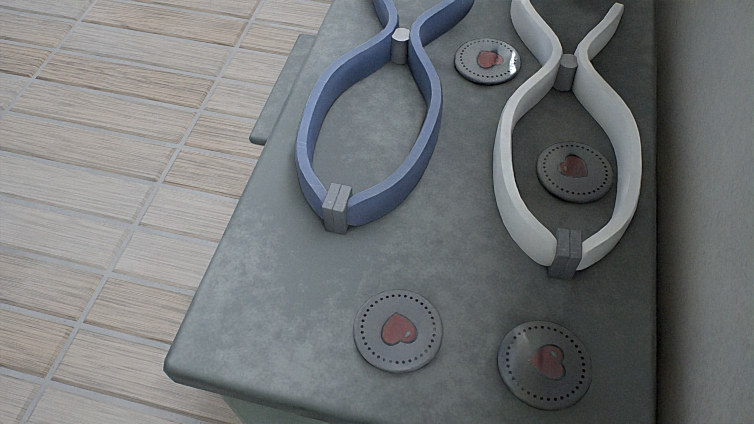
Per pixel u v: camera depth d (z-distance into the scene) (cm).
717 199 40.2
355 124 50.3
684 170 47.9
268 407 42.9
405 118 50.6
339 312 40.8
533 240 41.1
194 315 40.8
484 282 42.0
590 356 38.9
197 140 93.4
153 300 78.2
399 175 43.5
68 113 96.9
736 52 42.1
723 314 35.9
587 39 51.3
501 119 46.6
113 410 70.3
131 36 107.2
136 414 70.0
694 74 50.3
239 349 39.5
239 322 40.5
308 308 41.0
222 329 40.3
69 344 75.4
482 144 48.9
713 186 41.4
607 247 41.0
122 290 79.0
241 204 46.0
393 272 42.5
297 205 45.8
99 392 71.9
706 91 46.6
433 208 45.5
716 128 43.0
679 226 46.5
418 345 38.5
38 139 93.9
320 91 48.3
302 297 41.5
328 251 43.5
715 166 41.7
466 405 37.2
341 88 51.5
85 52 105.3
